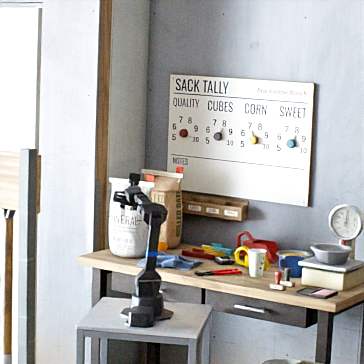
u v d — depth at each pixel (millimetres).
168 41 5268
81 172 5135
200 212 5184
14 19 5368
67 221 5213
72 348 5275
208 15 5125
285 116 4926
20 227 3274
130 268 4755
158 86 5326
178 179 5100
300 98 4874
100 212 5163
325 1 4775
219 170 5153
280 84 4924
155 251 4268
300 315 4366
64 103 5154
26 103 5373
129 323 4177
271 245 5004
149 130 5382
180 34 5225
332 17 4764
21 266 3288
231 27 5061
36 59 5228
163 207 4260
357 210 4544
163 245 5043
